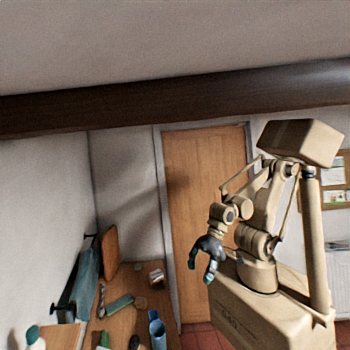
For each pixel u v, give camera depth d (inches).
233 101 20.33
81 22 8.34
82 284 37.19
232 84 20.31
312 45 14.91
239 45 13.19
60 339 26.59
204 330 69.82
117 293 56.36
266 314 26.46
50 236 34.91
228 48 13.54
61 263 38.13
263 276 29.18
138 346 41.76
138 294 55.29
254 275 29.71
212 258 25.20
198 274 72.24
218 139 71.21
